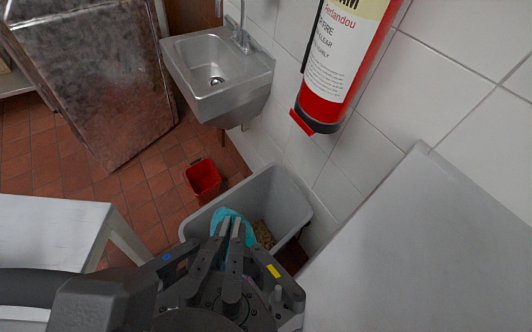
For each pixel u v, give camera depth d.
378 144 0.578
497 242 0.325
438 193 0.367
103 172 1.437
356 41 0.388
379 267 0.306
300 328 0.128
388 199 0.361
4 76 1.503
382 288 0.292
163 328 0.078
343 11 0.372
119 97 1.219
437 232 0.332
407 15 0.430
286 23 0.714
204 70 0.999
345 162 0.699
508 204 0.397
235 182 1.532
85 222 0.448
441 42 0.400
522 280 0.298
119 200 1.341
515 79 0.340
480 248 0.320
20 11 0.770
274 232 1.201
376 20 0.362
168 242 1.235
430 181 0.379
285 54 0.768
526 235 0.361
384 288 0.292
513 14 0.321
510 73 0.344
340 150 0.700
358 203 0.710
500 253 0.317
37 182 1.335
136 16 1.100
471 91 0.388
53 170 1.396
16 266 0.388
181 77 0.759
